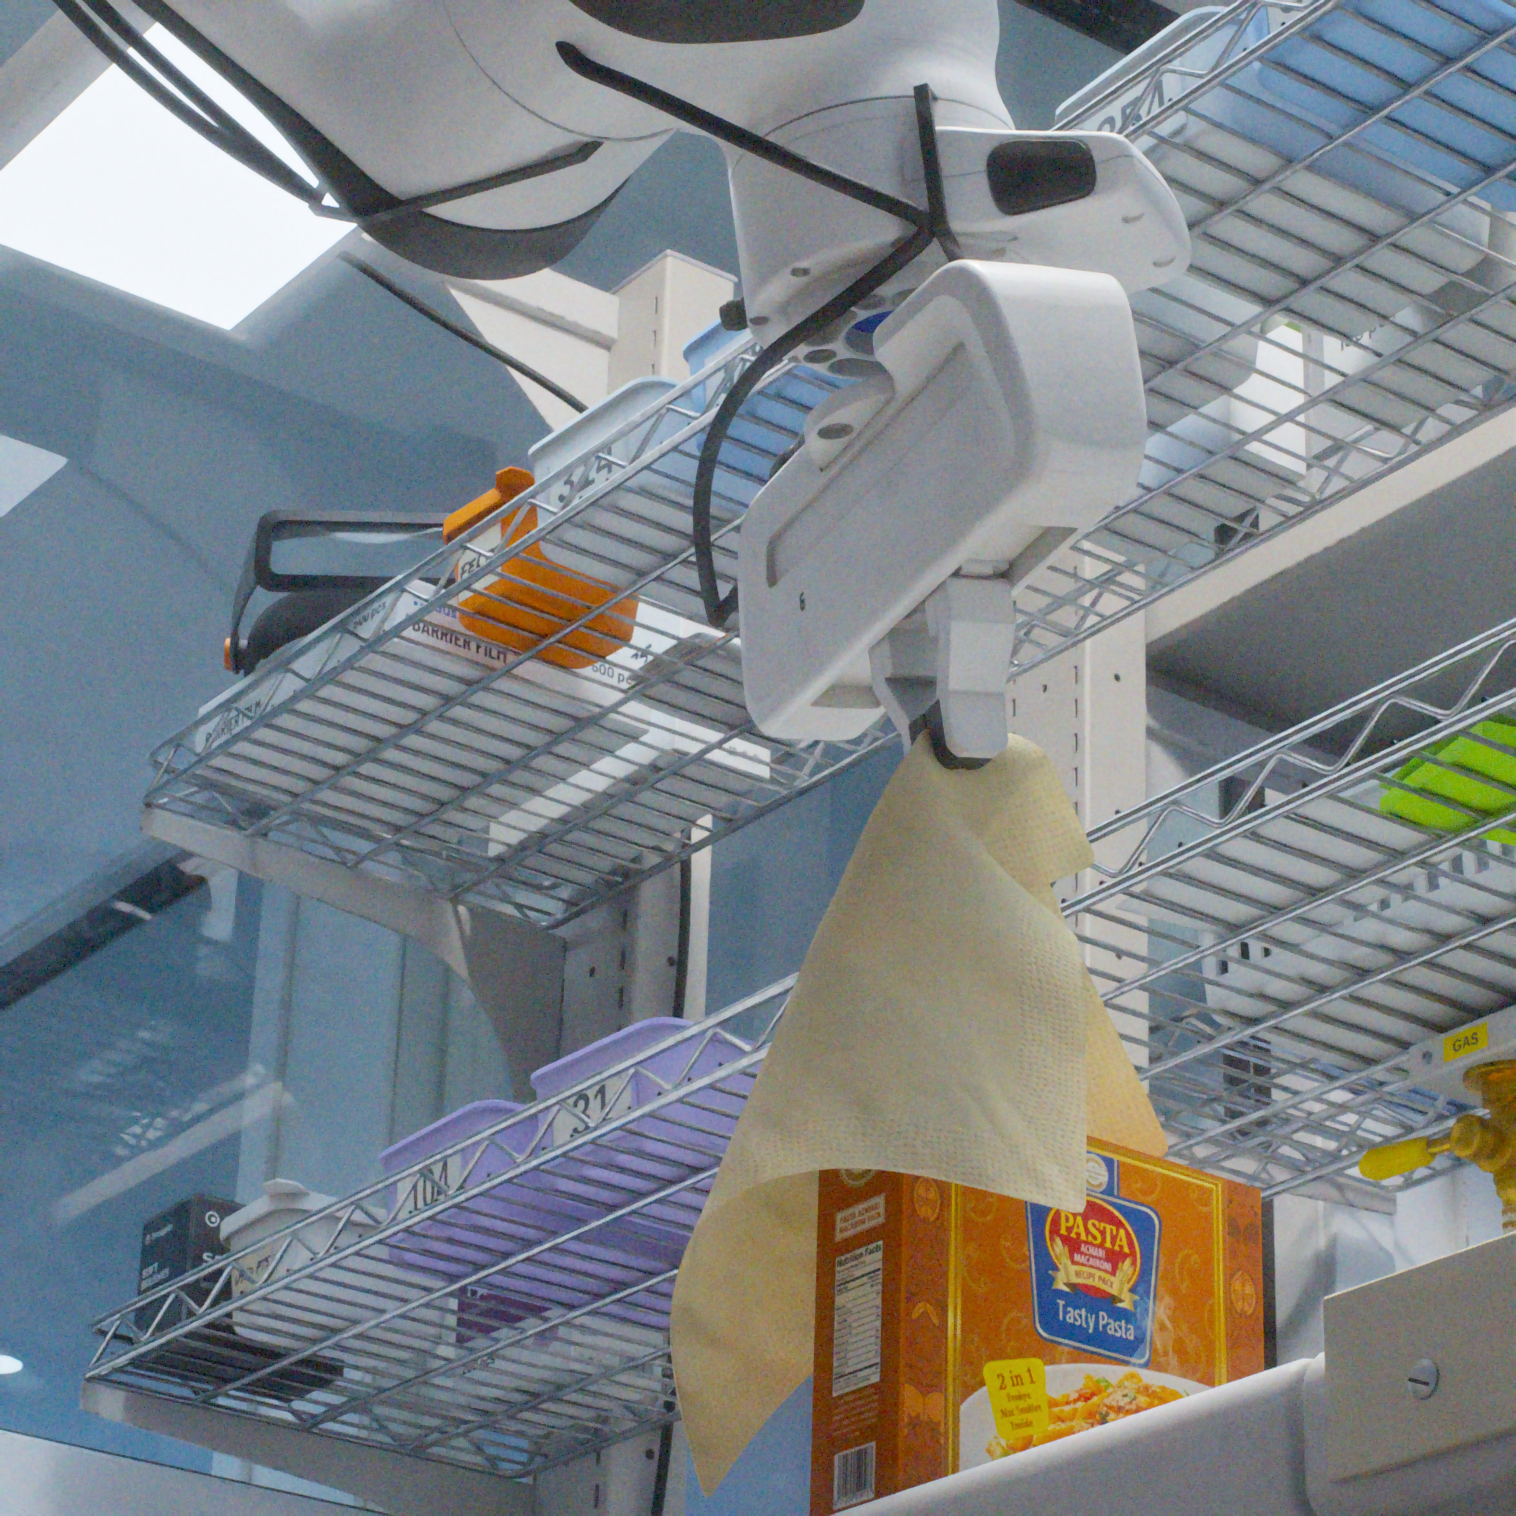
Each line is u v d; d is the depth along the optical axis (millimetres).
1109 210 1205
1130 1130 1194
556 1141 2013
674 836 2475
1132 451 1139
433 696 2312
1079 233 1216
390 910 2519
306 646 2313
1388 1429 863
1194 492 2085
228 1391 2304
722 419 1274
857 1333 1102
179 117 1244
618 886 2528
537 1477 2444
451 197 1266
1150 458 2051
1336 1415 877
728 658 2259
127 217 2490
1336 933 1700
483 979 2544
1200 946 1718
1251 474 2066
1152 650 2907
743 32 1206
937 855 1154
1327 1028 1797
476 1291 2366
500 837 2510
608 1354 2288
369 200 1284
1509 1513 869
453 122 1244
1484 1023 1750
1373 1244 2988
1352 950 1727
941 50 1242
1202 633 2944
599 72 1195
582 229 1303
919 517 1188
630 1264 2109
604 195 1286
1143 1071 1835
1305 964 1746
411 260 1295
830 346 1250
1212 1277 1164
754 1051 1831
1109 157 1202
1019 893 1152
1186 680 3010
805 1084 1100
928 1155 1074
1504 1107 1751
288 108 1284
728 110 1247
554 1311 2297
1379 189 1847
